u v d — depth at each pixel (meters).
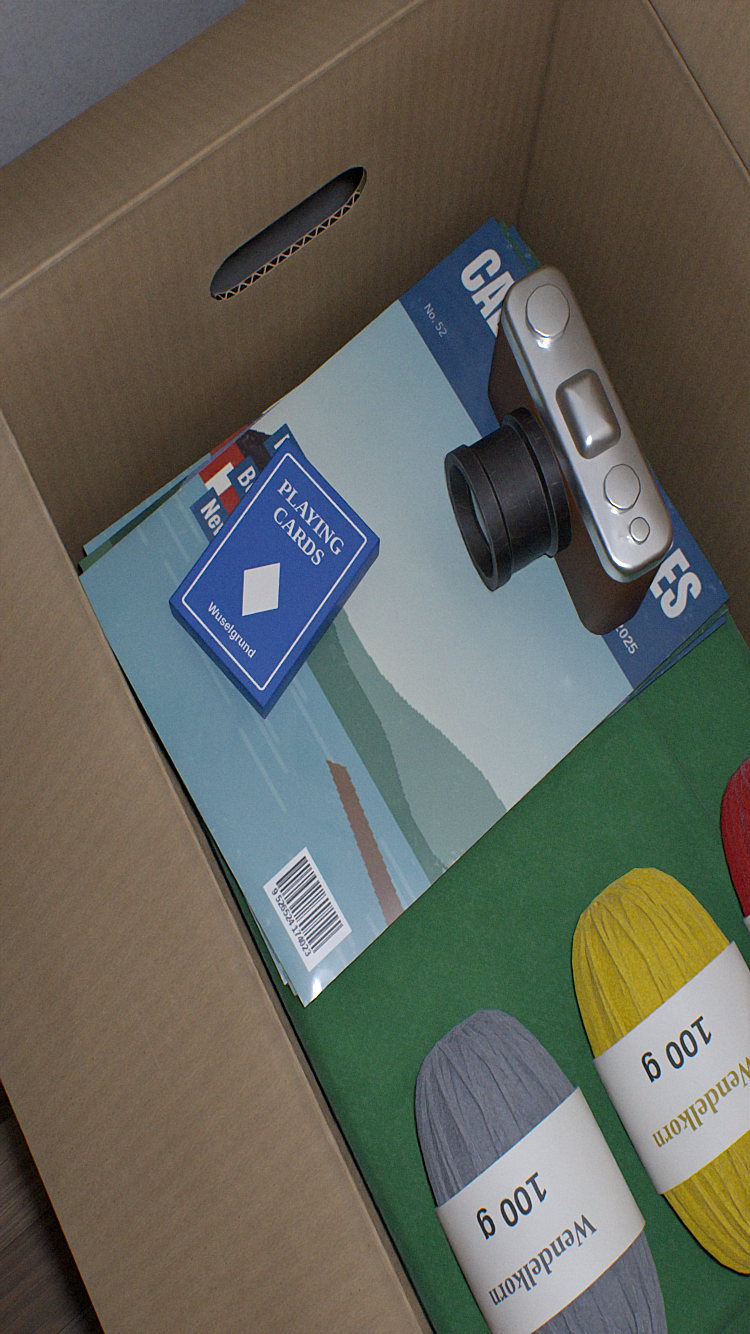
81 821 0.606
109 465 0.789
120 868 0.595
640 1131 0.694
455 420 0.805
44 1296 1.163
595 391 0.716
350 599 0.783
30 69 0.870
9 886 0.638
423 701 0.773
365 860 0.755
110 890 0.601
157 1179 0.606
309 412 0.804
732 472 0.766
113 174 0.662
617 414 0.720
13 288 0.620
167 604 0.780
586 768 0.786
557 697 0.775
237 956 0.564
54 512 0.788
